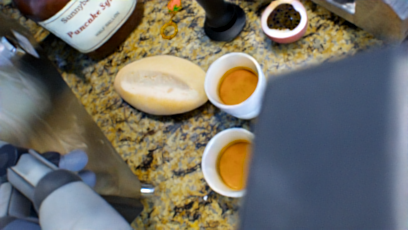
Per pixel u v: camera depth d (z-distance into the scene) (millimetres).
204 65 440
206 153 322
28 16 394
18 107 260
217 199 360
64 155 200
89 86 486
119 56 493
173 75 387
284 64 406
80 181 146
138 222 374
